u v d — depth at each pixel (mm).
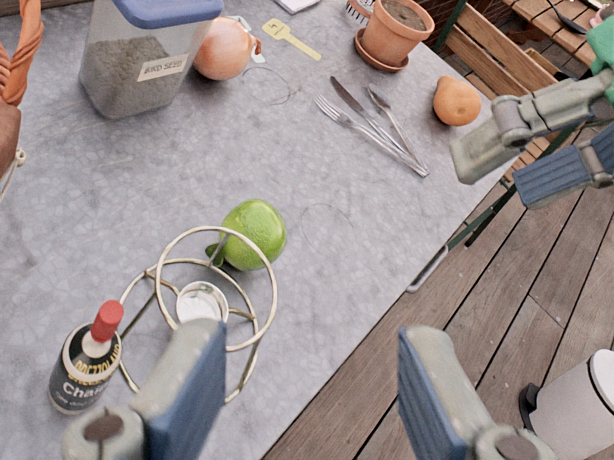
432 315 1645
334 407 1325
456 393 121
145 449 113
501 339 1715
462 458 108
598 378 1367
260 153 637
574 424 1398
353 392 1371
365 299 545
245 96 702
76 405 367
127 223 502
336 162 677
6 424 360
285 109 714
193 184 565
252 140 647
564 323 1838
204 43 654
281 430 424
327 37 893
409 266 599
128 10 502
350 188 653
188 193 554
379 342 1505
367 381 1407
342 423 1304
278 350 470
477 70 1492
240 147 631
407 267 597
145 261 482
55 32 650
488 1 2399
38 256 448
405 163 730
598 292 2025
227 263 513
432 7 2110
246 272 514
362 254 586
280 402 439
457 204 710
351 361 1431
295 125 698
